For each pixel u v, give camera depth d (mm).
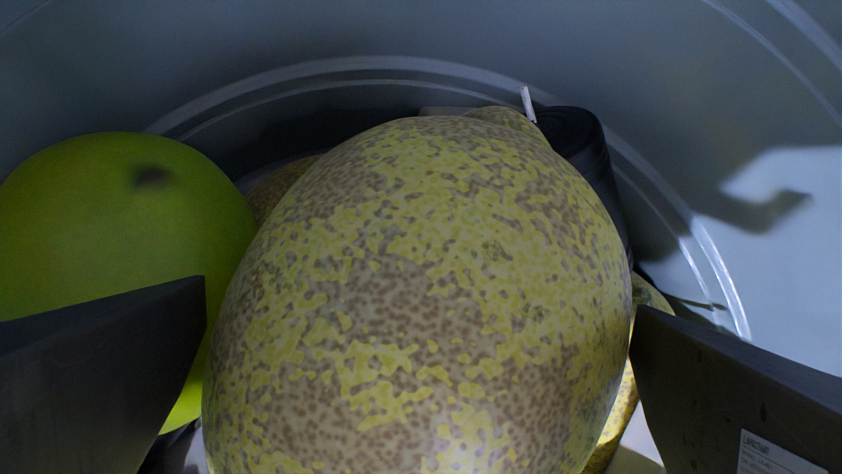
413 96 190
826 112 118
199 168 127
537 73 170
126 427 83
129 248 108
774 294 169
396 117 211
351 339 85
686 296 202
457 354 84
